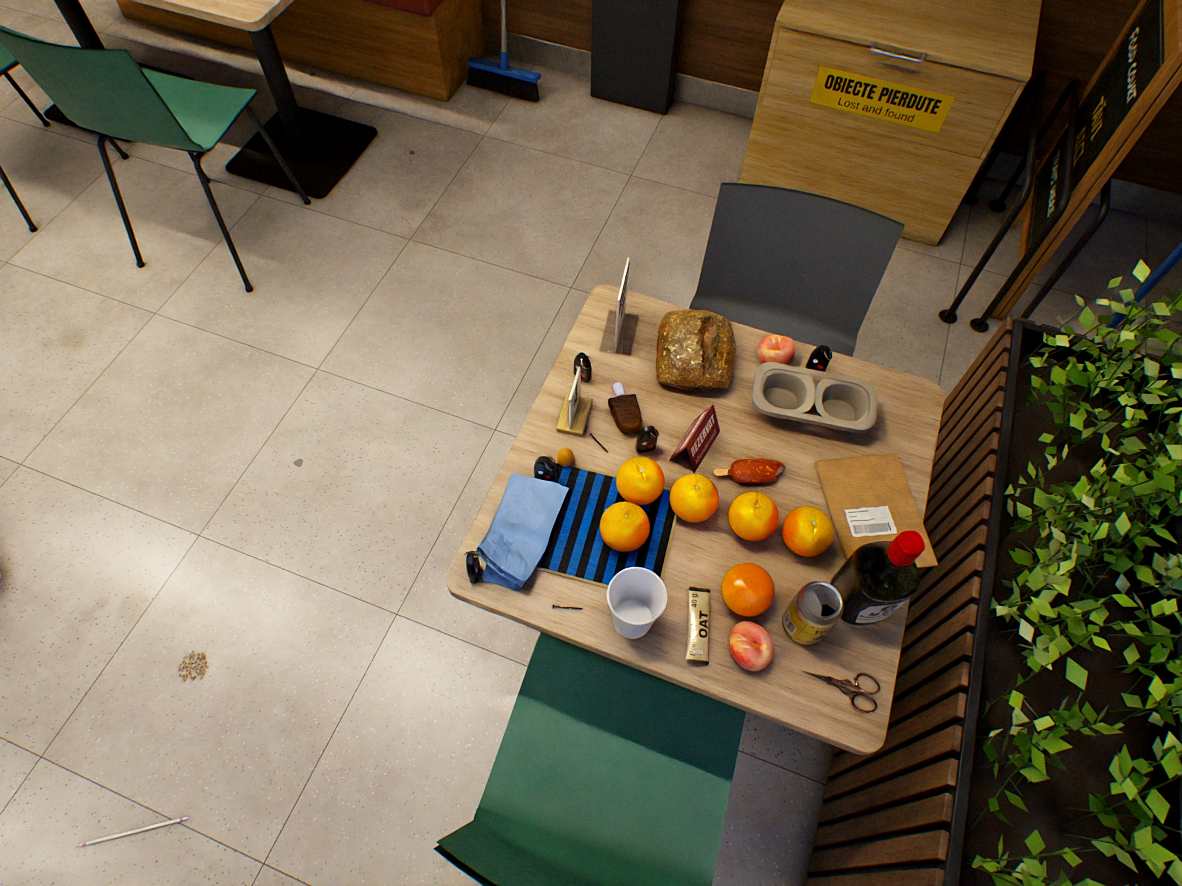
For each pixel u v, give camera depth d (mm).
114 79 1874
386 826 1674
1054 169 2317
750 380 1399
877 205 2570
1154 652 1086
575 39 2972
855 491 1278
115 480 2107
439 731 1778
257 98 2986
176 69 3075
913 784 1192
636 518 1169
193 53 3133
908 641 1452
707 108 2993
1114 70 2079
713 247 1702
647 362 1417
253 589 1950
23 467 2124
